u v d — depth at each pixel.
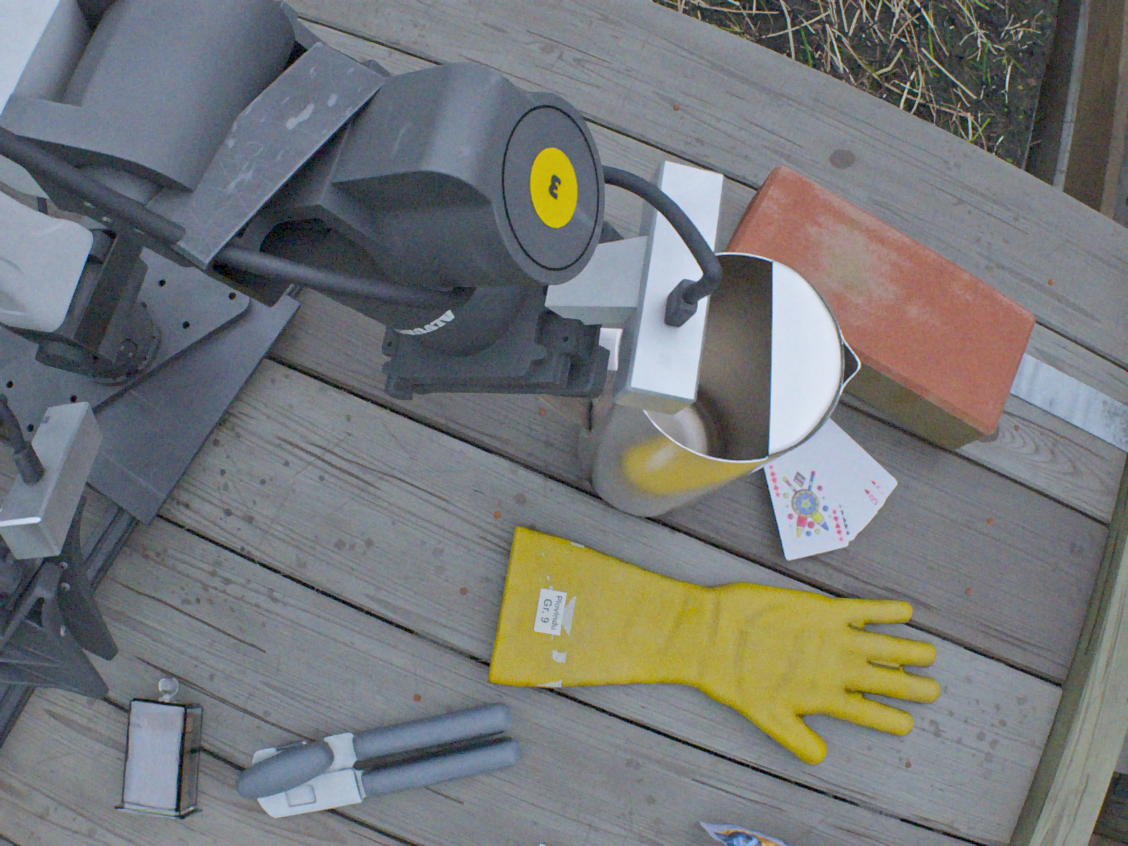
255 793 0.565
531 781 0.631
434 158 0.232
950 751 0.650
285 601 0.646
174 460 0.635
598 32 0.757
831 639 0.641
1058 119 1.224
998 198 0.750
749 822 0.633
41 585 0.420
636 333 0.318
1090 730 0.635
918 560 0.679
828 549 0.662
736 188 0.733
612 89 0.745
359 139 0.251
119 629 0.633
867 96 0.762
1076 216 0.753
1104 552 0.697
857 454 0.687
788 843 0.613
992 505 0.692
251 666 0.635
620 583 0.649
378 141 0.245
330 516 0.660
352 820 0.623
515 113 0.246
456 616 0.651
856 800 0.640
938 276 0.652
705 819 0.631
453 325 0.348
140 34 0.230
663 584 0.651
